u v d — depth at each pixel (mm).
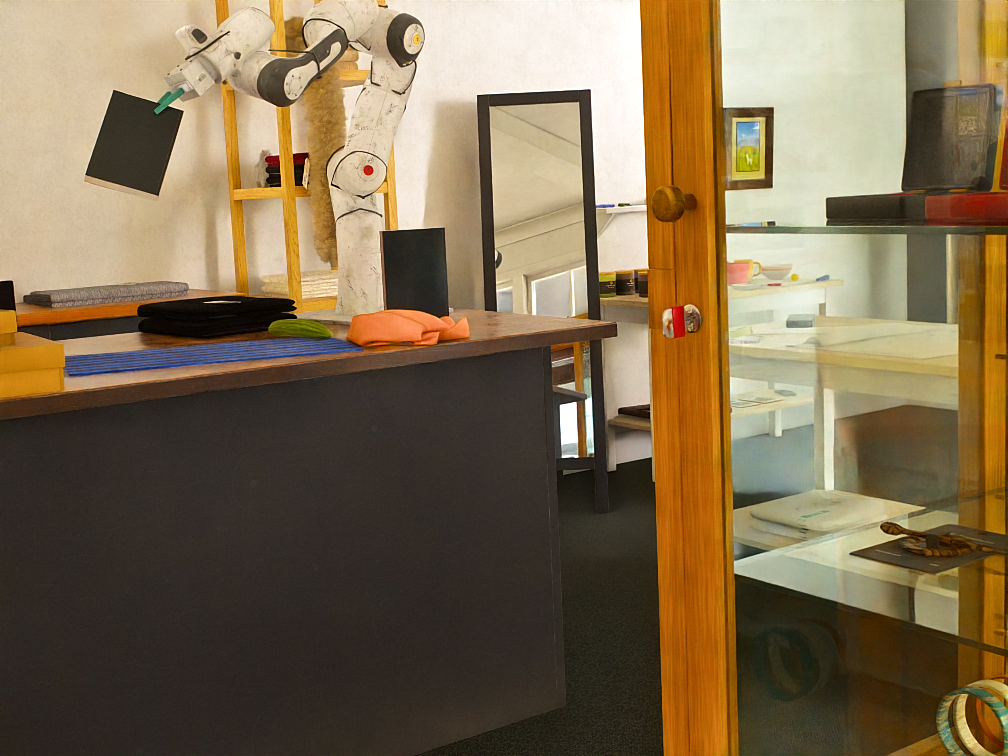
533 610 3085
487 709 3033
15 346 2217
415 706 2919
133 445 2504
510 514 3024
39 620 2430
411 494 2867
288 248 4298
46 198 4329
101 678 2506
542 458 3063
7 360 2181
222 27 2814
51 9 4287
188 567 2588
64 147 4348
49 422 2410
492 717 3043
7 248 4272
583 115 5024
